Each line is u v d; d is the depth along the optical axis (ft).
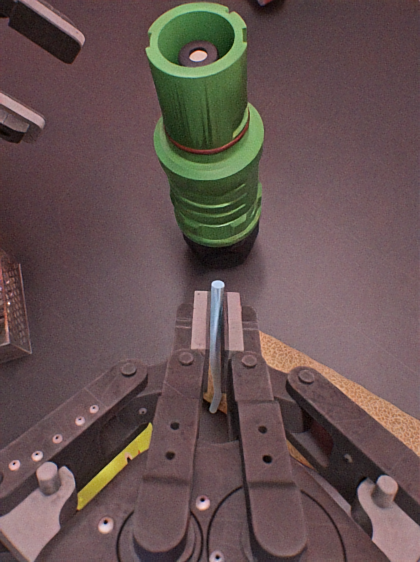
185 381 0.469
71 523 0.350
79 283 1.240
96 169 1.383
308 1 1.581
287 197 1.287
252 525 0.326
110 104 1.479
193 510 0.359
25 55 1.601
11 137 0.757
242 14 1.585
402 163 1.297
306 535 0.320
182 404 0.423
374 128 1.352
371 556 0.336
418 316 1.124
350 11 1.545
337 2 1.567
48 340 1.185
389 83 1.412
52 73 1.555
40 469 0.380
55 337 1.187
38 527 0.364
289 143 1.358
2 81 1.562
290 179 1.309
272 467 0.372
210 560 0.328
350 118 1.374
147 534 0.316
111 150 1.406
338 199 1.270
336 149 1.335
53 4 1.692
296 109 1.405
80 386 1.131
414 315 1.126
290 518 0.329
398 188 1.267
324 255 1.209
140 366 0.484
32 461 0.386
